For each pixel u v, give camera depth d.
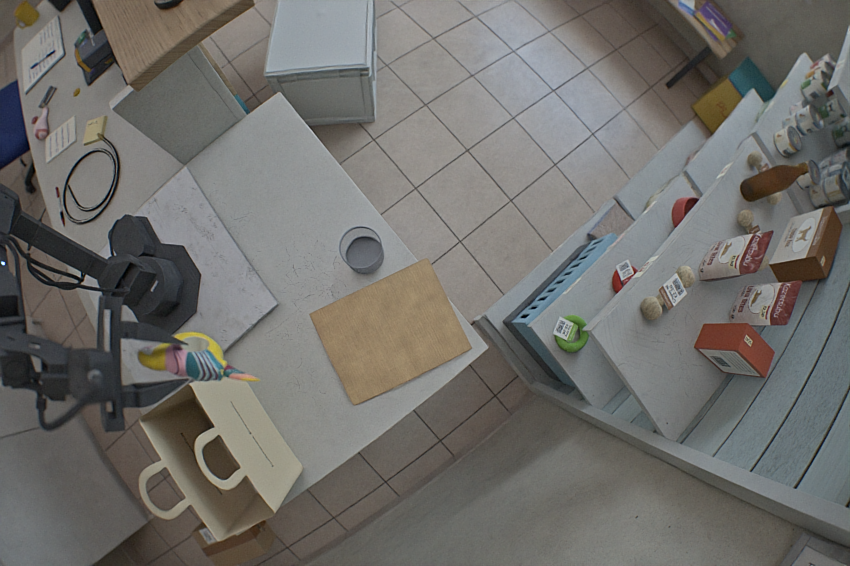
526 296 1.457
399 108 1.655
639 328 0.669
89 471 1.142
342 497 1.422
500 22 1.762
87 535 0.899
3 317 0.245
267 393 0.746
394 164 1.619
